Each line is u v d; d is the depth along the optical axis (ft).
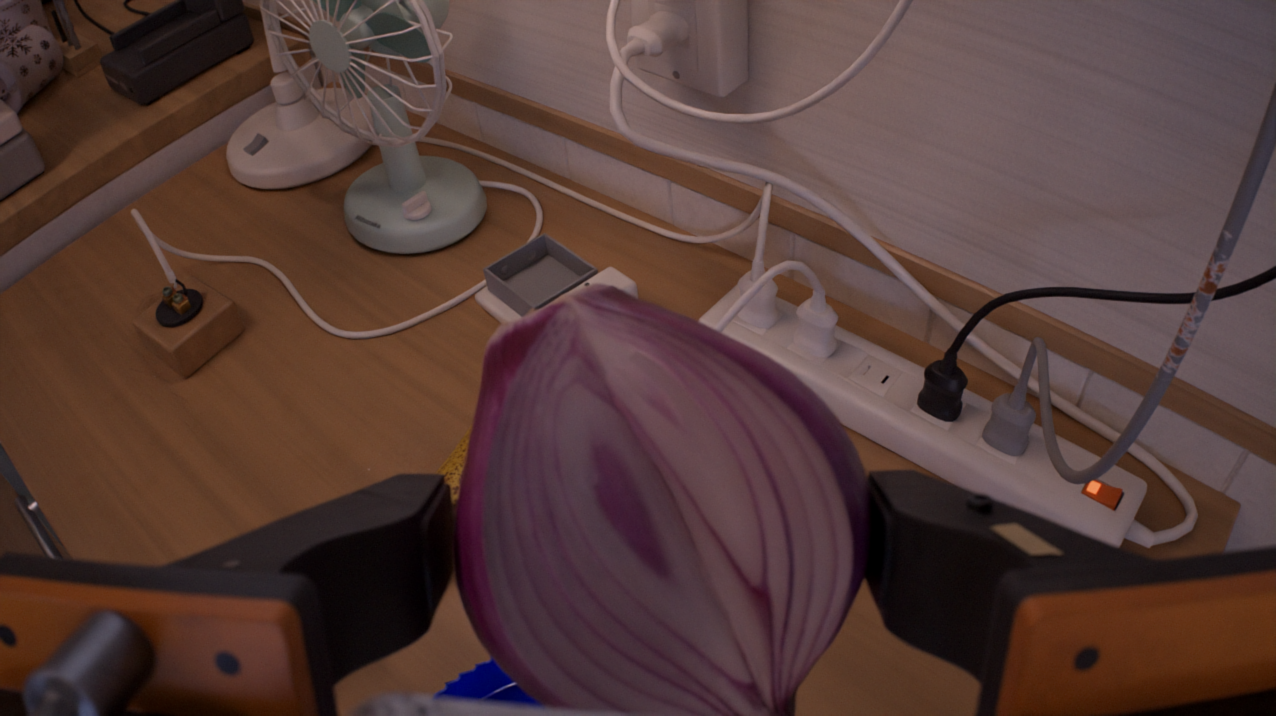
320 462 1.822
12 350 2.175
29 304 2.308
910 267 1.807
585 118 2.243
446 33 1.900
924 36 1.482
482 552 0.446
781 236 2.021
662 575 0.490
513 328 0.509
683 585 0.494
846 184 1.811
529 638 0.443
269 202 2.504
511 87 2.367
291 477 1.800
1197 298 0.691
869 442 1.739
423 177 2.283
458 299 2.111
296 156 2.511
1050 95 1.382
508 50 2.280
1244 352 1.375
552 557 0.463
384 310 2.129
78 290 2.323
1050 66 1.351
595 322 0.507
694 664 0.483
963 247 1.700
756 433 0.463
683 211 2.197
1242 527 1.560
